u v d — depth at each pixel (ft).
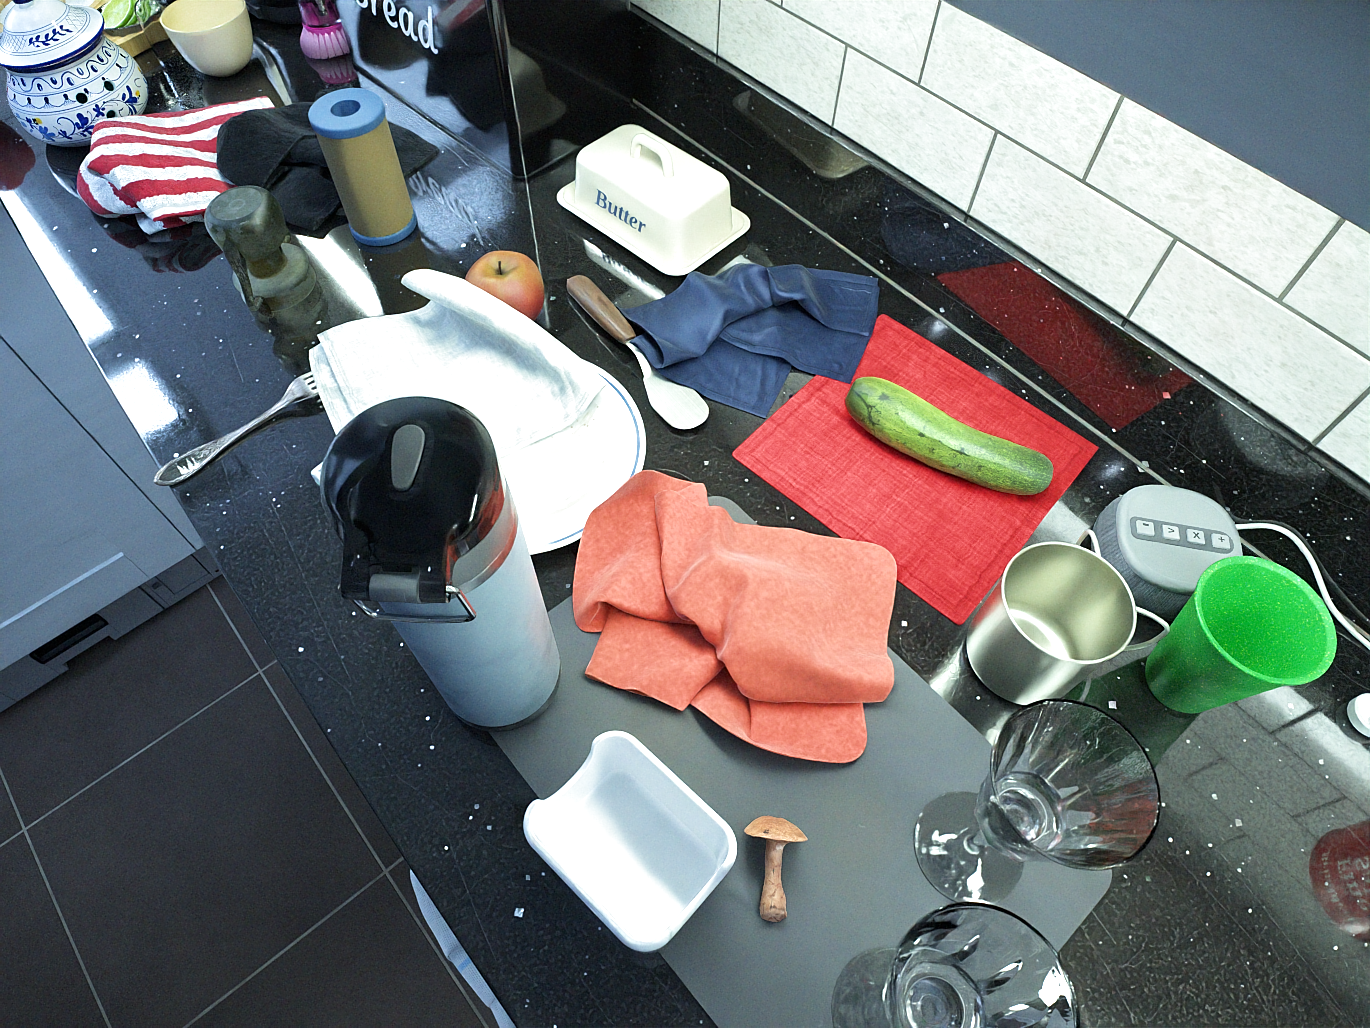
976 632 1.842
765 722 1.809
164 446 2.219
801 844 1.695
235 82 3.142
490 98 2.622
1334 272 1.617
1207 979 1.569
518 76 2.529
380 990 4.121
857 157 2.398
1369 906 1.636
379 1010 4.073
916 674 1.893
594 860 1.653
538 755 1.787
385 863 4.445
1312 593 1.636
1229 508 2.077
